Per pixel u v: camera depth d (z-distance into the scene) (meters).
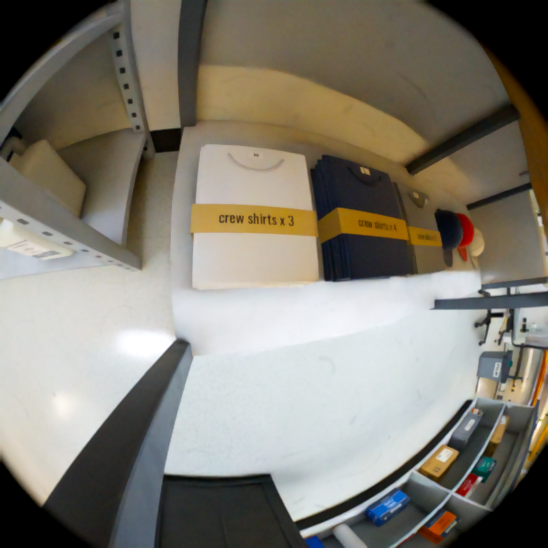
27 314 0.325
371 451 0.647
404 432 0.718
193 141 0.392
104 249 0.273
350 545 0.258
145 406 0.114
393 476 0.660
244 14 0.118
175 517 0.230
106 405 0.400
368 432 0.645
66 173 0.221
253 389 0.538
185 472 0.436
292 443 0.552
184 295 0.365
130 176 0.363
